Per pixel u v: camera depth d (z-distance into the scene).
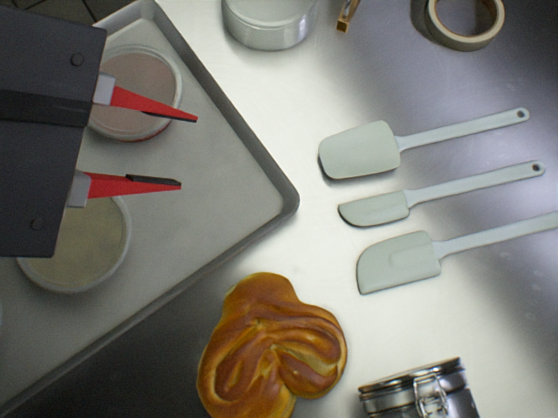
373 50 0.947
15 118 0.347
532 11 0.977
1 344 0.778
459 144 0.892
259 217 0.844
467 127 0.893
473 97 0.920
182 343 0.785
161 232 0.834
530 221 0.844
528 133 0.900
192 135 0.886
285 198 0.850
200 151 0.878
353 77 0.929
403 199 0.846
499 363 0.783
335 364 0.748
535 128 0.903
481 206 0.858
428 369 0.674
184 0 0.974
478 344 0.791
